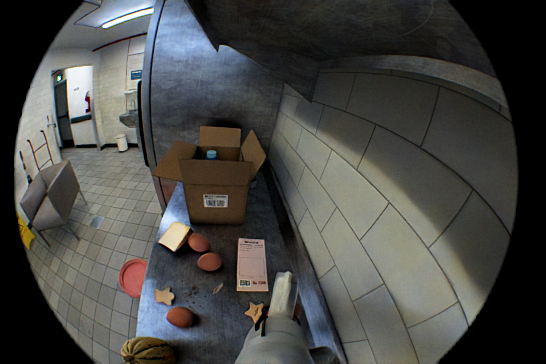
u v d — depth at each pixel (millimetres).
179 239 413
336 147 338
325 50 261
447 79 69
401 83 152
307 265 378
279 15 151
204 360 161
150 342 110
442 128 100
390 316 121
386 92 187
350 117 287
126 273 664
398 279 140
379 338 112
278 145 775
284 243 545
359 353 126
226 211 533
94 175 1572
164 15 357
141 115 675
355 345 148
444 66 64
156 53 475
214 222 552
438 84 89
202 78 622
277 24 186
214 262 379
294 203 551
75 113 1554
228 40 307
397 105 170
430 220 116
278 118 798
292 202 569
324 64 350
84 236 793
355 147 277
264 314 142
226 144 708
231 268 423
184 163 367
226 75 640
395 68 150
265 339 84
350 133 290
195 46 517
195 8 107
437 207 109
